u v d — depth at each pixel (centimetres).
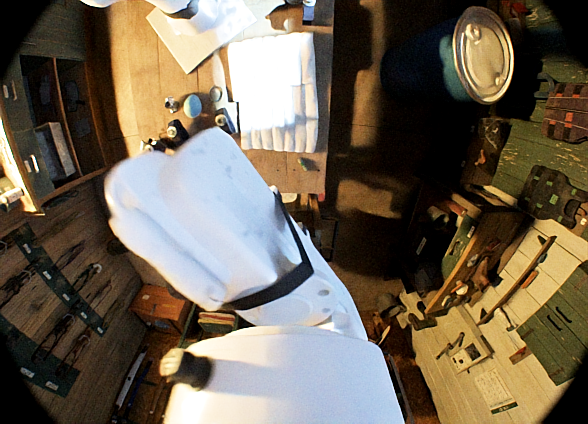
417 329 146.6
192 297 5.3
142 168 5.3
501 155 97.0
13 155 43.4
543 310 51.0
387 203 168.7
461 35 45.2
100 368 110.9
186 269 5.2
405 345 202.6
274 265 7.9
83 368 92.1
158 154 6.3
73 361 81.2
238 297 9.3
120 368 136.7
